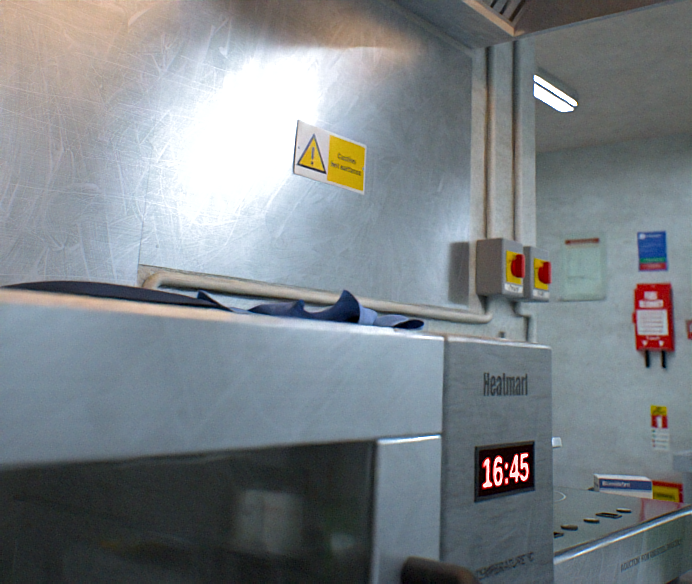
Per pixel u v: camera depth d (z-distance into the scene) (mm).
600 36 2913
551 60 3158
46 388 349
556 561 870
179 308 466
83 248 1084
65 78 1094
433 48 1858
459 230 1852
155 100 1209
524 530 657
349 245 1531
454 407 598
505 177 2064
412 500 544
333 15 1577
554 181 4419
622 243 4105
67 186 1077
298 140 1449
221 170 1297
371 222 1594
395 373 546
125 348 382
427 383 574
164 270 1187
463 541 586
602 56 3097
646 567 1062
